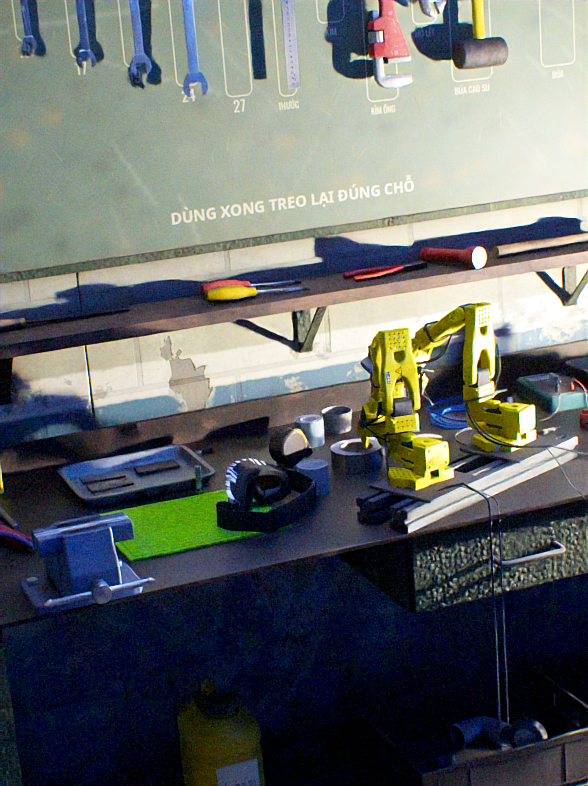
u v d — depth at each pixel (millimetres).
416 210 3185
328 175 3096
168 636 3210
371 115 3101
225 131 2996
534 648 3562
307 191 3087
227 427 3129
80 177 2912
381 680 3427
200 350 3094
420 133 3150
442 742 3218
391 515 2555
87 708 3178
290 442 2887
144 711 3228
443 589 2612
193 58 2896
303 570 3293
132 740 3233
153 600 3179
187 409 3112
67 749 3182
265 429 3153
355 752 3240
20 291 2933
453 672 3494
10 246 2892
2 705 2362
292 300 2958
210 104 2973
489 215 3267
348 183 3116
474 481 2619
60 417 3017
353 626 3369
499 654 3529
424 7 3046
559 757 3011
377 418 2757
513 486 2716
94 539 2298
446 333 2827
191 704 2962
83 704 3173
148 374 3065
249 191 3042
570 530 2682
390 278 3067
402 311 3242
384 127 3118
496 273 3109
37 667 3117
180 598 3200
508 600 3505
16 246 2896
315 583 3310
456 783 2933
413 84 3120
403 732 3221
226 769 2877
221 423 3122
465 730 3177
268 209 3065
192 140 2976
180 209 2998
